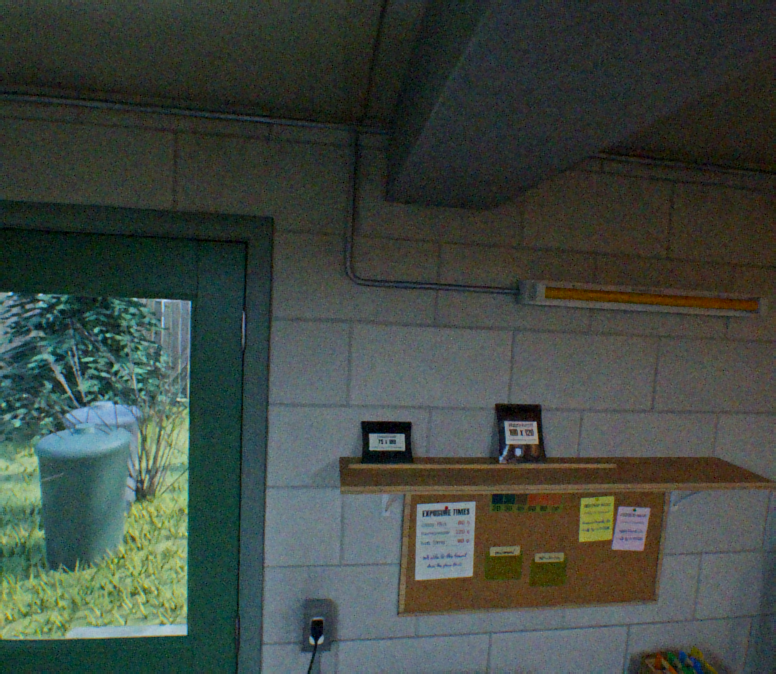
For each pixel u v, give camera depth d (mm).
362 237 1019
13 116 904
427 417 1074
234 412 1016
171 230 953
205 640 1051
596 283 1103
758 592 1247
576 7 322
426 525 1085
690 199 1118
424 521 1083
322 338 1026
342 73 803
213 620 1049
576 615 1174
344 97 873
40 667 1005
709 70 393
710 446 1185
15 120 906
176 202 960
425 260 1042
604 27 343
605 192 1087
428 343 1060
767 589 1250
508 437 1067
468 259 1056
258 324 991
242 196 977
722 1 304
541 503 1120
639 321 1127
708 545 1211
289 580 1063
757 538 1231
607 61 390
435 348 1063
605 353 1122
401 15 628
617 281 1110
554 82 433
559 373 1110
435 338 1061
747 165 1132
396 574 1098
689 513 1194
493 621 1143
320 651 1047
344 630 1092
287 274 1004
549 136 571
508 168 716
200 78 845
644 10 320
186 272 977
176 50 749
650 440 1160
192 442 1012
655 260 1119
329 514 1063
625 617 1195
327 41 703
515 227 1064
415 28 657
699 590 1219
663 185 1105
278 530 1050
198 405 1004
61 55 778
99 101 906
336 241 1012
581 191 1078
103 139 931
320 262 1011
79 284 950
